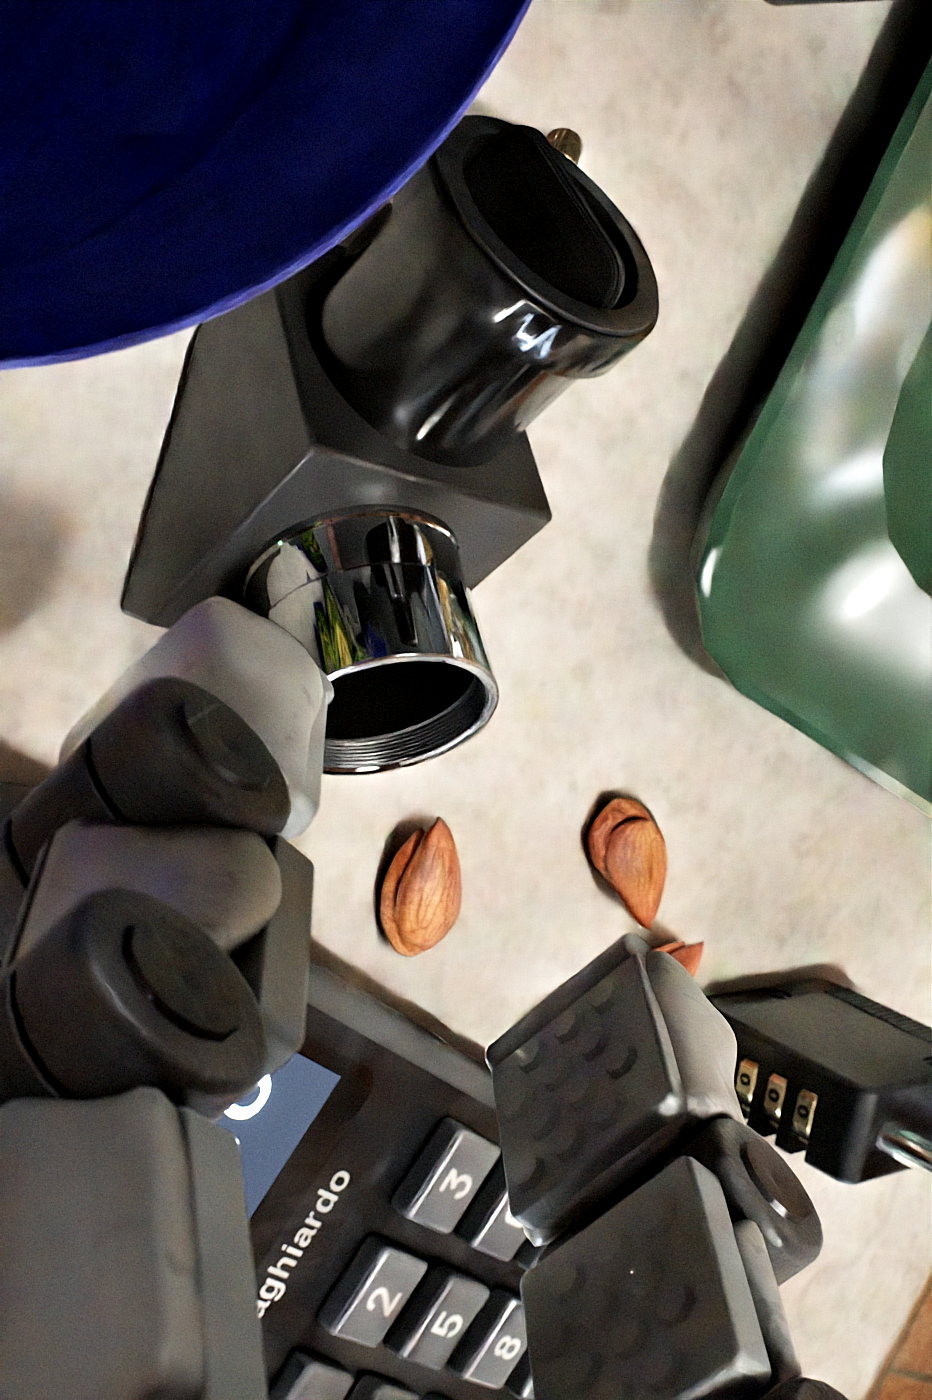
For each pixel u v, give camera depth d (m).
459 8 0.138
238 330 0.251
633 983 0.146
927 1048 0.345
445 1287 0.291
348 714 0.261
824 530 0.332
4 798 0.247
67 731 0.264
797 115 0.319
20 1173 0.081
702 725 0.341
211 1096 0.087
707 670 0.338
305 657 0.135
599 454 0.311
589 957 0.339
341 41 0.146
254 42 0.170
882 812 0.380
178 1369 0.071
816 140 0.323
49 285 0.136
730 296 0.320
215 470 0.249
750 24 0.307
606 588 0.319
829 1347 0.420
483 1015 0.326
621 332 0.230
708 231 0.313
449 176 0.224
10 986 0.089
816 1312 0.413
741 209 0.316
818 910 0.375
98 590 0.262
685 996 0.145
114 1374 0.071
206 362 0.256
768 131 0.316
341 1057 0.266
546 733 0.319
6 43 0.208
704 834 0.349
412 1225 0.288
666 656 0.331
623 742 0.330
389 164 0.135
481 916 0.320
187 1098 0.086
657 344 0.312
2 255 0.181
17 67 0.205
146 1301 0.073
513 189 0.237
